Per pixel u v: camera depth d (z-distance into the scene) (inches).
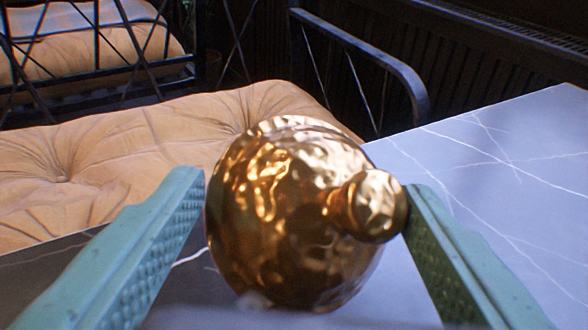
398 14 34.33
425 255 4.42
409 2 32.88
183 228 4.68
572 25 27.99
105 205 23.64
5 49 30.24
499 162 12.26
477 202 10.62
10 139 27.81
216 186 5.85
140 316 3.48
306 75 49.78
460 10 31.06
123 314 3.07
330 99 47.04
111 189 25.43
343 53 42.42
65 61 43.27
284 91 36.80
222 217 5.72
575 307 8.07
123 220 3.93
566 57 24.29
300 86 45.27
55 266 8.11
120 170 26.24
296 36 42.62
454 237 4.12
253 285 5.72
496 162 12.25
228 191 5.72
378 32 37.00
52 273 7.97
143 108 32.47
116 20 51.14
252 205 5.37
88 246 3.46
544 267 8.89
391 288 8.18
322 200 5.32
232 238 5.53
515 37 26.51
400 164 11.85
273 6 51.00
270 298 5.82
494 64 28.44
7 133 28.52
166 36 45.53
